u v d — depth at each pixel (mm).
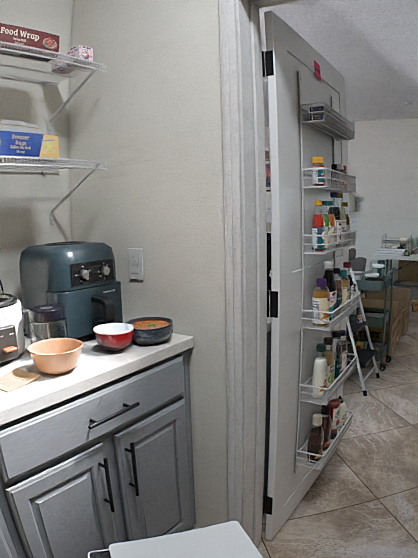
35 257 1387
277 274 1447
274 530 1627
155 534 1383
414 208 6014
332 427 1873
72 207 1776
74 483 1087
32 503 974
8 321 1193
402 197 6095
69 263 1352
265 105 5491
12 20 1417
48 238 1708
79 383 1091
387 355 3707
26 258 1418
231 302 1367
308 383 1755
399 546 1464
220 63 1285
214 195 1369
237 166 1291
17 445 936
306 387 1777
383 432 2481
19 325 1246
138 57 1470
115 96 1557
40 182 1651
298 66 1523
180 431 1468
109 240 1670
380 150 6173
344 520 1709
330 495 1912
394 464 2114
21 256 1442
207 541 1061
